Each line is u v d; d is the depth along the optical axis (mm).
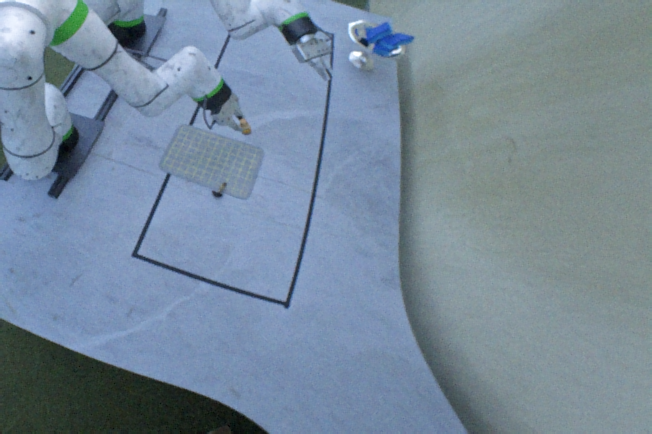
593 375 765
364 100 1280
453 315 883
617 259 766
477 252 873
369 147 1164
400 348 833
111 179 1138
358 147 1166
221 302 920
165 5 1625
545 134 891
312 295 909
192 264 981
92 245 1022
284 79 1348
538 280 805
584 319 770
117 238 1030
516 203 858
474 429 869
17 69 559
